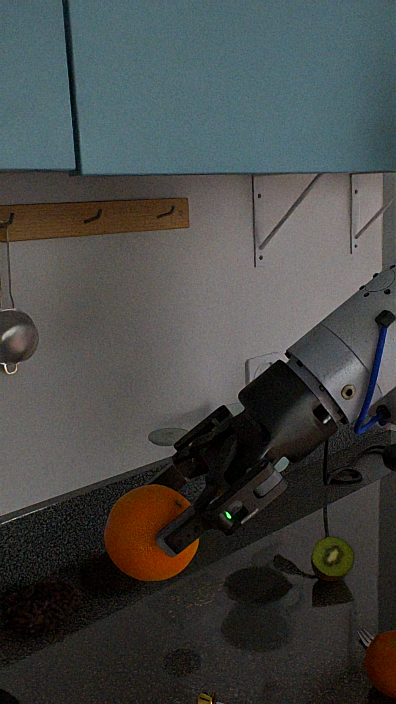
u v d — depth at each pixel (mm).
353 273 1311
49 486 925
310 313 1241
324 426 528
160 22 529
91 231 900
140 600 856
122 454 1000
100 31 496
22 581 894
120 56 510
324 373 521
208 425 607
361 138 712
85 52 490
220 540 998
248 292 1129
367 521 1035
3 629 810
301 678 704
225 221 1074
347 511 1071
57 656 756
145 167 537
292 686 693
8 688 709
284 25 617
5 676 728
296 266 1199
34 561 902
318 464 1264
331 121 677
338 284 1285
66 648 769
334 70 670
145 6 518
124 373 983
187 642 770
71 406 932
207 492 513
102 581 889
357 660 727
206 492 514
